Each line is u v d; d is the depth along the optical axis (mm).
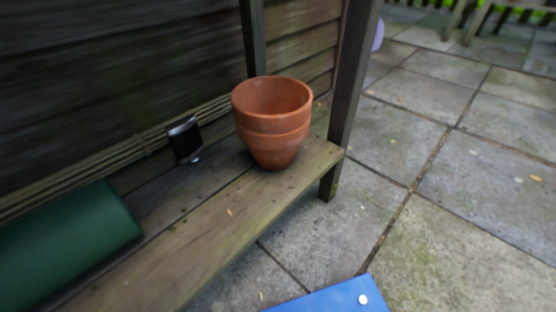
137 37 505
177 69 593
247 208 436
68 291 332
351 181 823
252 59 633
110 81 499
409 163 888
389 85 1352
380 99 1243
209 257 369
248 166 514
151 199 448
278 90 486
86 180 445
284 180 486
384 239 668
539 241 666
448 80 1405
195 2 553
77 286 337
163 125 535
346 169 865
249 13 554
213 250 377
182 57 591
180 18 542
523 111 1164
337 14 998
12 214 392
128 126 570
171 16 527
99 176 462
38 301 293
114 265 362
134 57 515
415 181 831
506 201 766
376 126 1059
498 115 1135
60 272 293
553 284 583
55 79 436
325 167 515
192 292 333
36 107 431
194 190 465
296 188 471
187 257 369
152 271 353
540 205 755
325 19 951
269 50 810
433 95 1272
